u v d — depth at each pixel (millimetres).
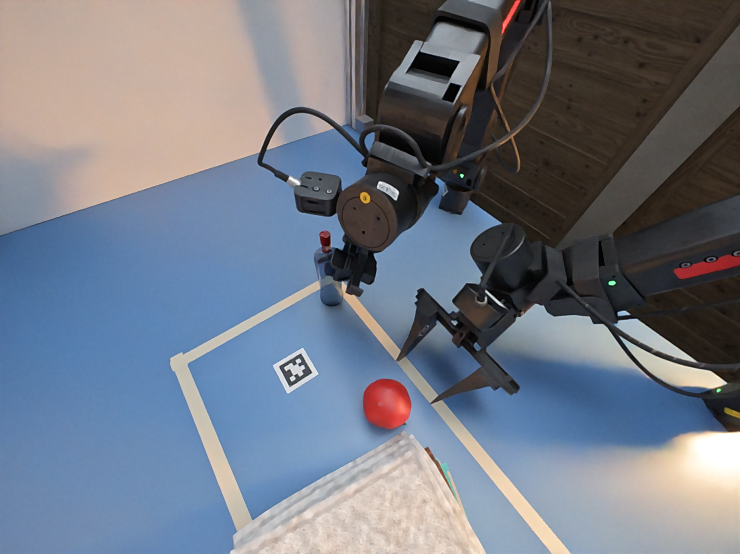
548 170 1011
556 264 323
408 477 329
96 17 459
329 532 297
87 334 453
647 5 669
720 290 809
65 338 447
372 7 1258
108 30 475
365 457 363
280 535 294
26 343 440
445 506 314
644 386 443
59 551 310
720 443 401
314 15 637
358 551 290
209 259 550
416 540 297
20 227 571
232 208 635
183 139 641
